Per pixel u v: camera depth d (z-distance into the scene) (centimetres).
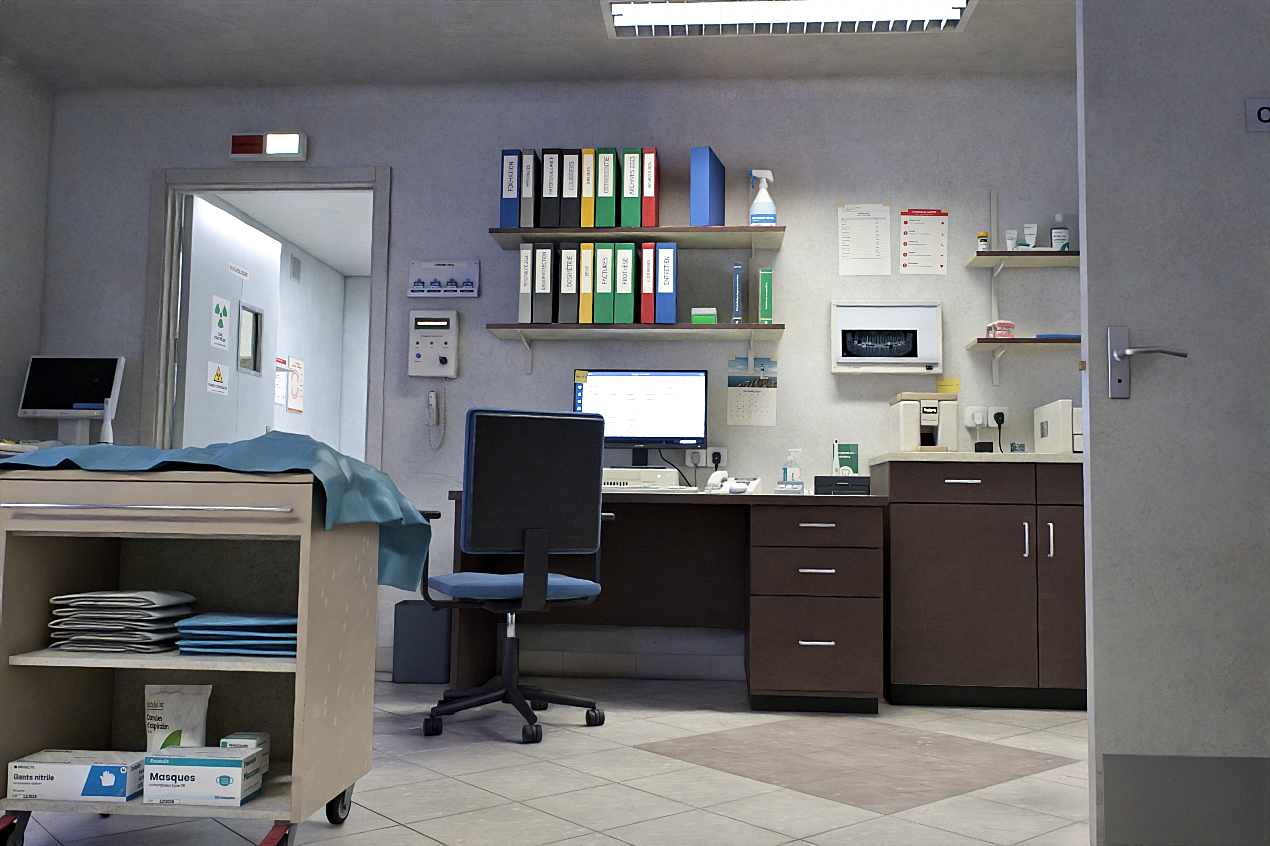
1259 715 224.0
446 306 463.9
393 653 427.3
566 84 463.6
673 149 461.6
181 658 212.6
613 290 427.8
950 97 454.3
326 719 215.8
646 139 462.8
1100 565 227.6
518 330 434.2
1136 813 223.4
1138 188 233.1
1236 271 231.0
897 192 453.0
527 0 389.2
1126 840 223.1
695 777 282.5
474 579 336.9
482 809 249.9
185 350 483.9
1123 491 228.5
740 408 450.9
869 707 375.1
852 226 453.1
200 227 494.8
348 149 472.5
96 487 210.6
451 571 455.2
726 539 437.7
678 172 460.7
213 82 469.3
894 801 261.8
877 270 451.0
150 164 478.8
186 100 479.2
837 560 373.6
